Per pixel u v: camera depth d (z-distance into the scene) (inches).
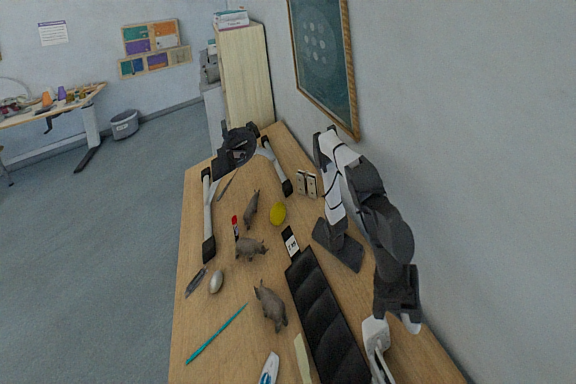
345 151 21.19
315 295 22.29
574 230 10.99
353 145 28.09
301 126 44.38
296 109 45.76
